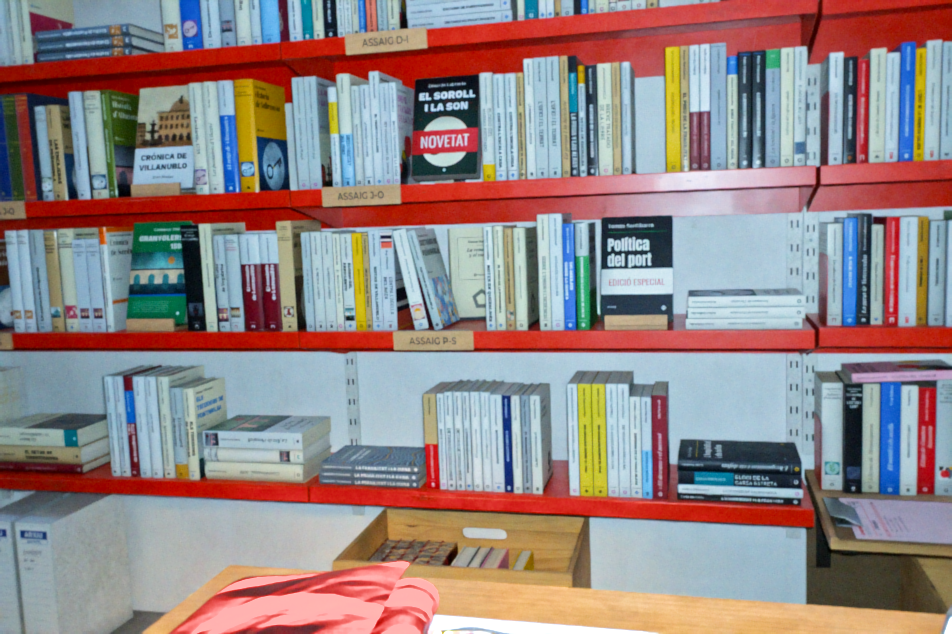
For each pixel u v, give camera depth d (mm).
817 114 1830
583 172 1718
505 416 1815
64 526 2127
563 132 1717
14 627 2147
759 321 1669
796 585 1972
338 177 1841
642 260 1754
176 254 2019
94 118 1966
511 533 2084
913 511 1631
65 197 2006
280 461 1961
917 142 1595
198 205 1904
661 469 1750
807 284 1876
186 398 1990
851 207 1834
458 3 1732
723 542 1999
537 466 1812
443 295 1890
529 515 2069
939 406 1705
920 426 1718
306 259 1879
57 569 2104
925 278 1643
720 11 1601
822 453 1771
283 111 2008
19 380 2251
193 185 1957
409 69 2025
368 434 2180
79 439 2086
